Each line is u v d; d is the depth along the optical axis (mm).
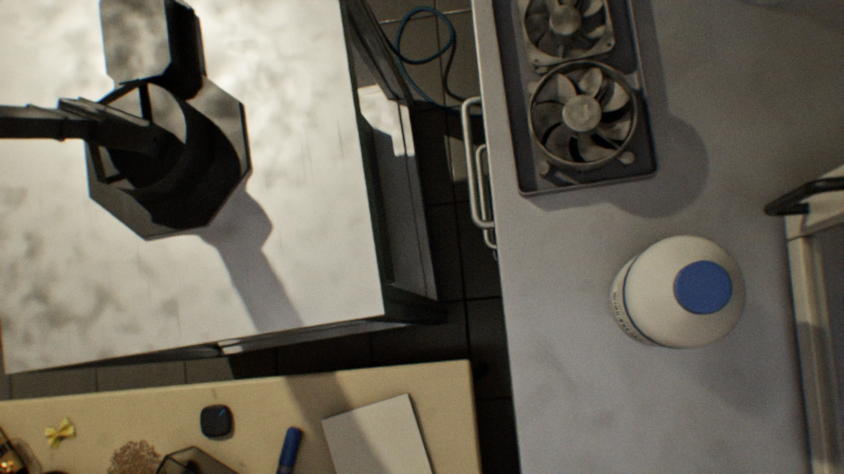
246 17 1013
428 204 1718
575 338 767
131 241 1004
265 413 966
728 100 769
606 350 762
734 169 762
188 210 987
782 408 734
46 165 1031
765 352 741
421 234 1572
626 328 704
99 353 994
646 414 750
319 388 960
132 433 987
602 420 755
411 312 1162
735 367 743
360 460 935
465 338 1677
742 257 753
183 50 1008
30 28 1055
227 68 1009
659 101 779
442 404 937
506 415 1649
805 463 726
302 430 957
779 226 751
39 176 1031
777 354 739
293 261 971
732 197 760
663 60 782
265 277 974
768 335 742
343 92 984
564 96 742
